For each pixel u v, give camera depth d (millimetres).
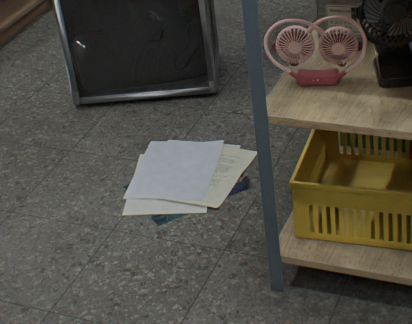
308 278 2013
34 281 2111
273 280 1978
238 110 2701
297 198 1933
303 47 1856
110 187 2418
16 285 2106
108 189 2411
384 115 1726
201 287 2027
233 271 2063
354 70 1897
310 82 1854
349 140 2272
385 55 1835
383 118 1717
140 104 2801
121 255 2159
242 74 2899
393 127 1685
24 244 2241
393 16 1786
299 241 1973
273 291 1989
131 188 2399
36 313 2013
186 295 2010
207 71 2733
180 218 2262
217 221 2234
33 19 3483
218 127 2628
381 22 1795
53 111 2825
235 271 2062
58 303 2034
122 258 2149
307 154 2028
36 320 1993
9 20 3302
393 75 1806
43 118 2793
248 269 2063
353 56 1843
